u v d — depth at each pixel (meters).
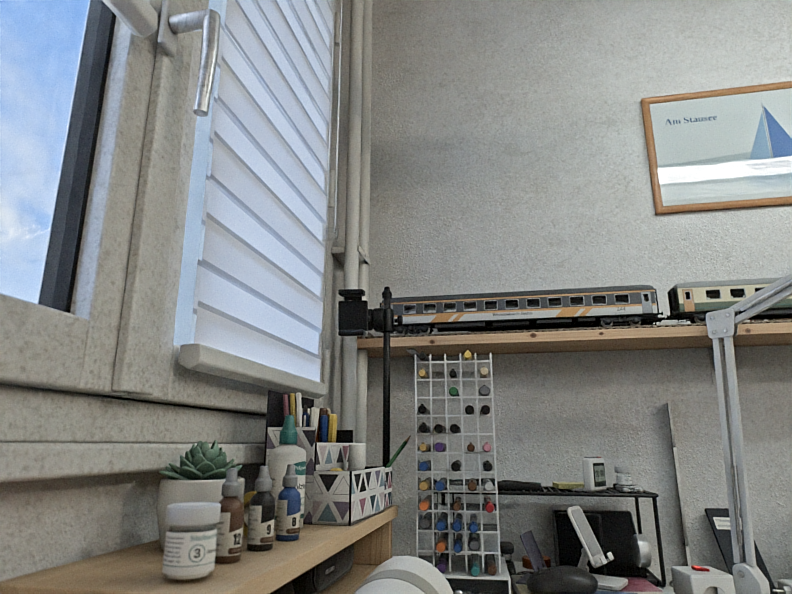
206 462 0.544
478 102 1.588
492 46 1.625
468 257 1.476
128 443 0.589
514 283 1.433
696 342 1.227
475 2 1.676
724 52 1.474
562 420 1.324
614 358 1.336
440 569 0.885
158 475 0.636
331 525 0.706
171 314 0.650
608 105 1.504
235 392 0.790
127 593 0.387
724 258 1.342
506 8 1.648
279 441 0.700
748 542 1.019
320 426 0.860
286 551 0.534
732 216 1.363
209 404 0.722
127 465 0.528
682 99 1.453
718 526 1.173
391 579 0.571
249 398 0.831
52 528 0.488
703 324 1.178
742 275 1.324
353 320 0.966
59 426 0.506
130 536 0.585
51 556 0.485
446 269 1.480
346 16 1.565
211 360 0.656
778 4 1.477
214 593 0.383
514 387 1.366
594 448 1.294
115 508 0.565
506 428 1.346
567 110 1.525
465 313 1.275
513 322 1.258
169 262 0.651
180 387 0.660
